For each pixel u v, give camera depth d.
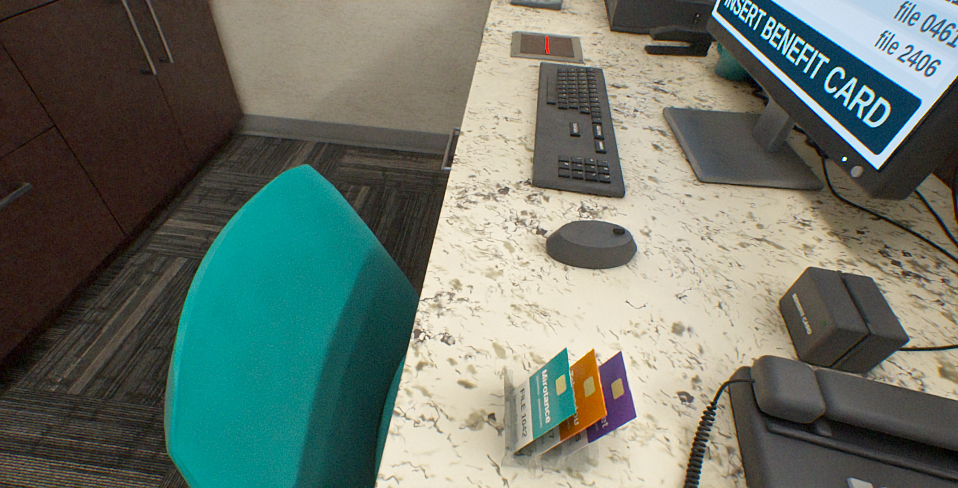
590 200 0.626
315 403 0.485
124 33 1.342
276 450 0.391
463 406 0.400
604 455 0.374
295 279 0.486
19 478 1.012
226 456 0.328
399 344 0.734
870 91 0.488
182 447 0.295
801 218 0.617
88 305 1.358
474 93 0.848
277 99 1.967
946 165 0.697
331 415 0.518
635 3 1.082
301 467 0.423
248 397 0.374
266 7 1.707
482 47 1.019
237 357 0.375
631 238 0.528
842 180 0.689
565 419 0.318
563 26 1.148
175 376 0.311
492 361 0.435
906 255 0.571
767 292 0.515
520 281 0.511
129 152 1.408
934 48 0.426
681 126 0.763
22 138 1.092
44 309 1.195
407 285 0.752
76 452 1.056
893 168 0.457
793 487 0.330
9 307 1.108
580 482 0.358
